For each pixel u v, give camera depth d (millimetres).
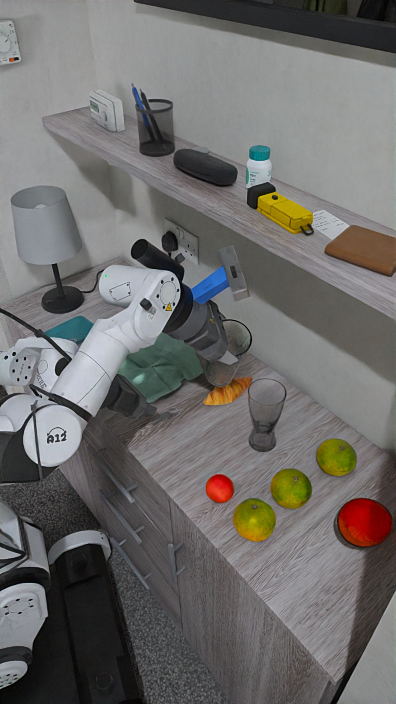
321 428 1179
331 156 921
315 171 964
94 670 1362
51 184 1484
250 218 923
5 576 1075
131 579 1757
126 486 1305
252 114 1025
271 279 1201
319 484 1068
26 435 632
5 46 1196
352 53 807
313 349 1192
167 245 1433
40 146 1408
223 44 1005
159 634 1625
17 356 953
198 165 1023
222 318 1009
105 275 804
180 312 815
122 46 1259
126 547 1647
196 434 1172
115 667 1367
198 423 1196
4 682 1293
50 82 1339
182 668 1553
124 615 1670
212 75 1064
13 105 1311
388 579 919
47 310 1521
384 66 776
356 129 859
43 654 1432
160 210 1450
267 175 988
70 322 1470
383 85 790
